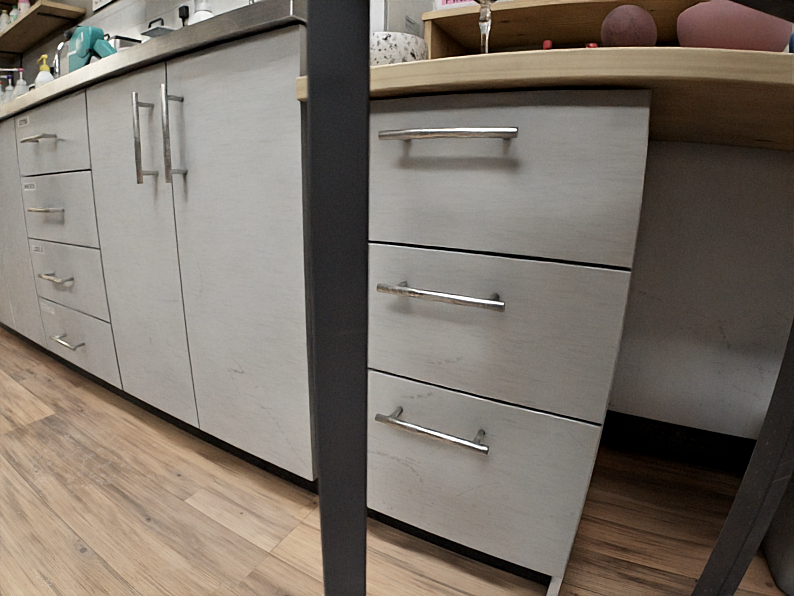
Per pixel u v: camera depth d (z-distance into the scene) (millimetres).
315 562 705
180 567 676
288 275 680
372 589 654
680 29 385
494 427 568
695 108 465
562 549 554
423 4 887
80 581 620
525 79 424
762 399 808
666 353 903
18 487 819
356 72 192
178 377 915
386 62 548
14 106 1056
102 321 1049
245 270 727
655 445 974
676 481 877
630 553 696
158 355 937
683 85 370
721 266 808
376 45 540
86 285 1054
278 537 758
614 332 464
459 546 718
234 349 791
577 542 735
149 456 974
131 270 918
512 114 467
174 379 925
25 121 1073
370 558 717
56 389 1264
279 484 904
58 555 664
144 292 909
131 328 975
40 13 1666
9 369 1379
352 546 266
